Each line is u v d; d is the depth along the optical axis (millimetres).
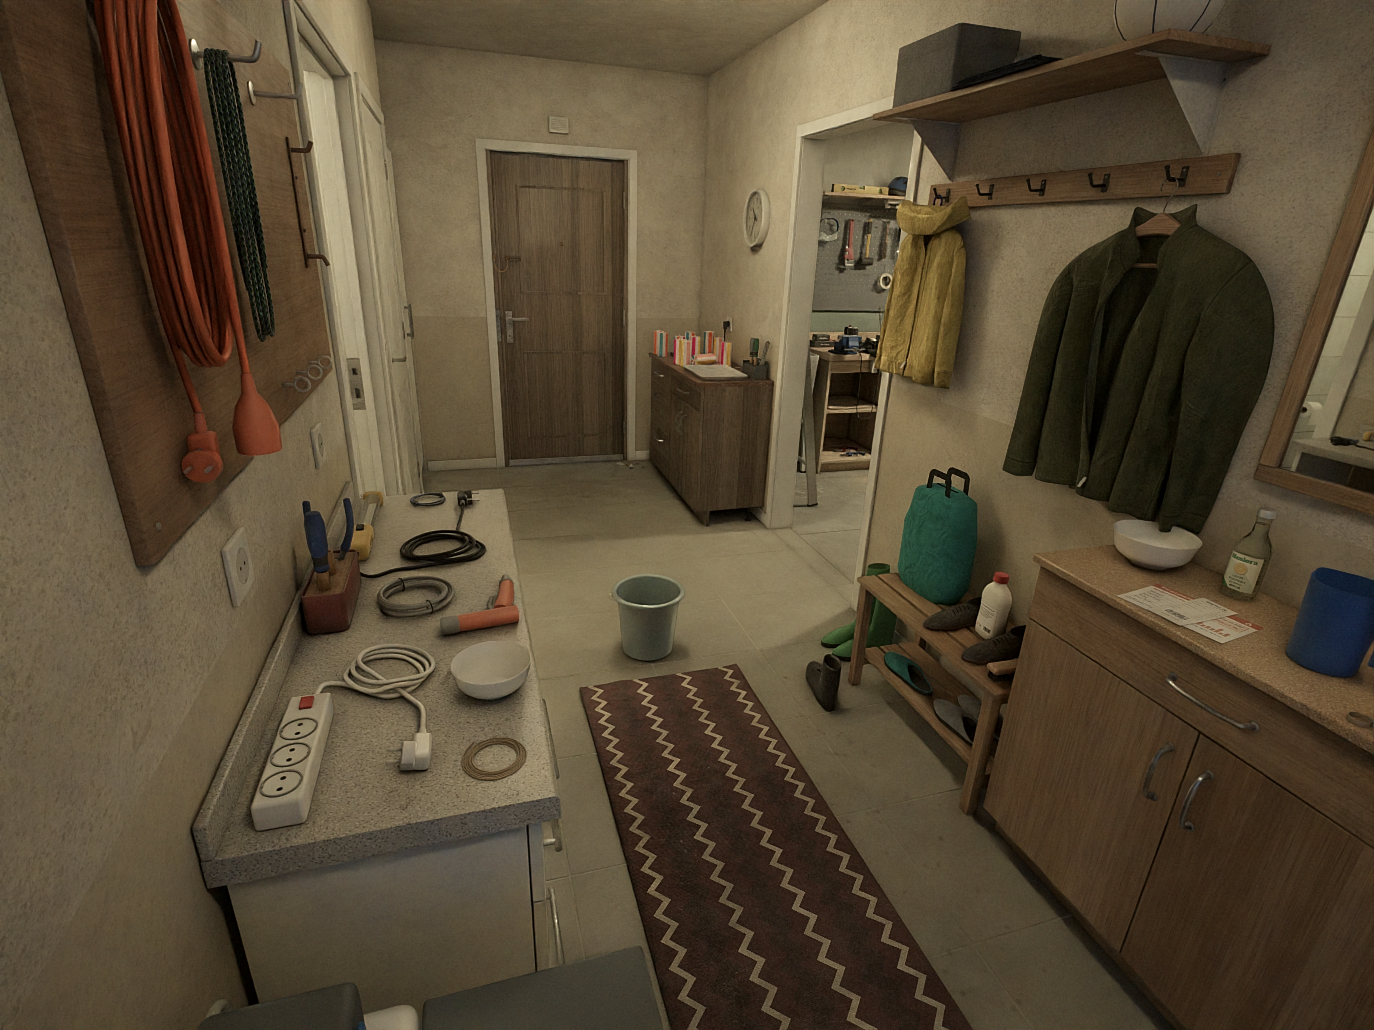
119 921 607
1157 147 1698
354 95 2476
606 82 4391
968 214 2277
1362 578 1251
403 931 901
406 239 4370
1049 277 2038
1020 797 1831
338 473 1730
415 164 4244
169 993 685
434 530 1659
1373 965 1107
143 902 649
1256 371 1508
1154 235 1684
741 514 4338
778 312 3807
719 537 3985
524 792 887
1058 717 1687
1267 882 1252
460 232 4445
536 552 3705
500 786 895
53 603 549
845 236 5185
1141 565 1640
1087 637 1588
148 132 641
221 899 826
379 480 2895
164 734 716
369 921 879
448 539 1614
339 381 1815
